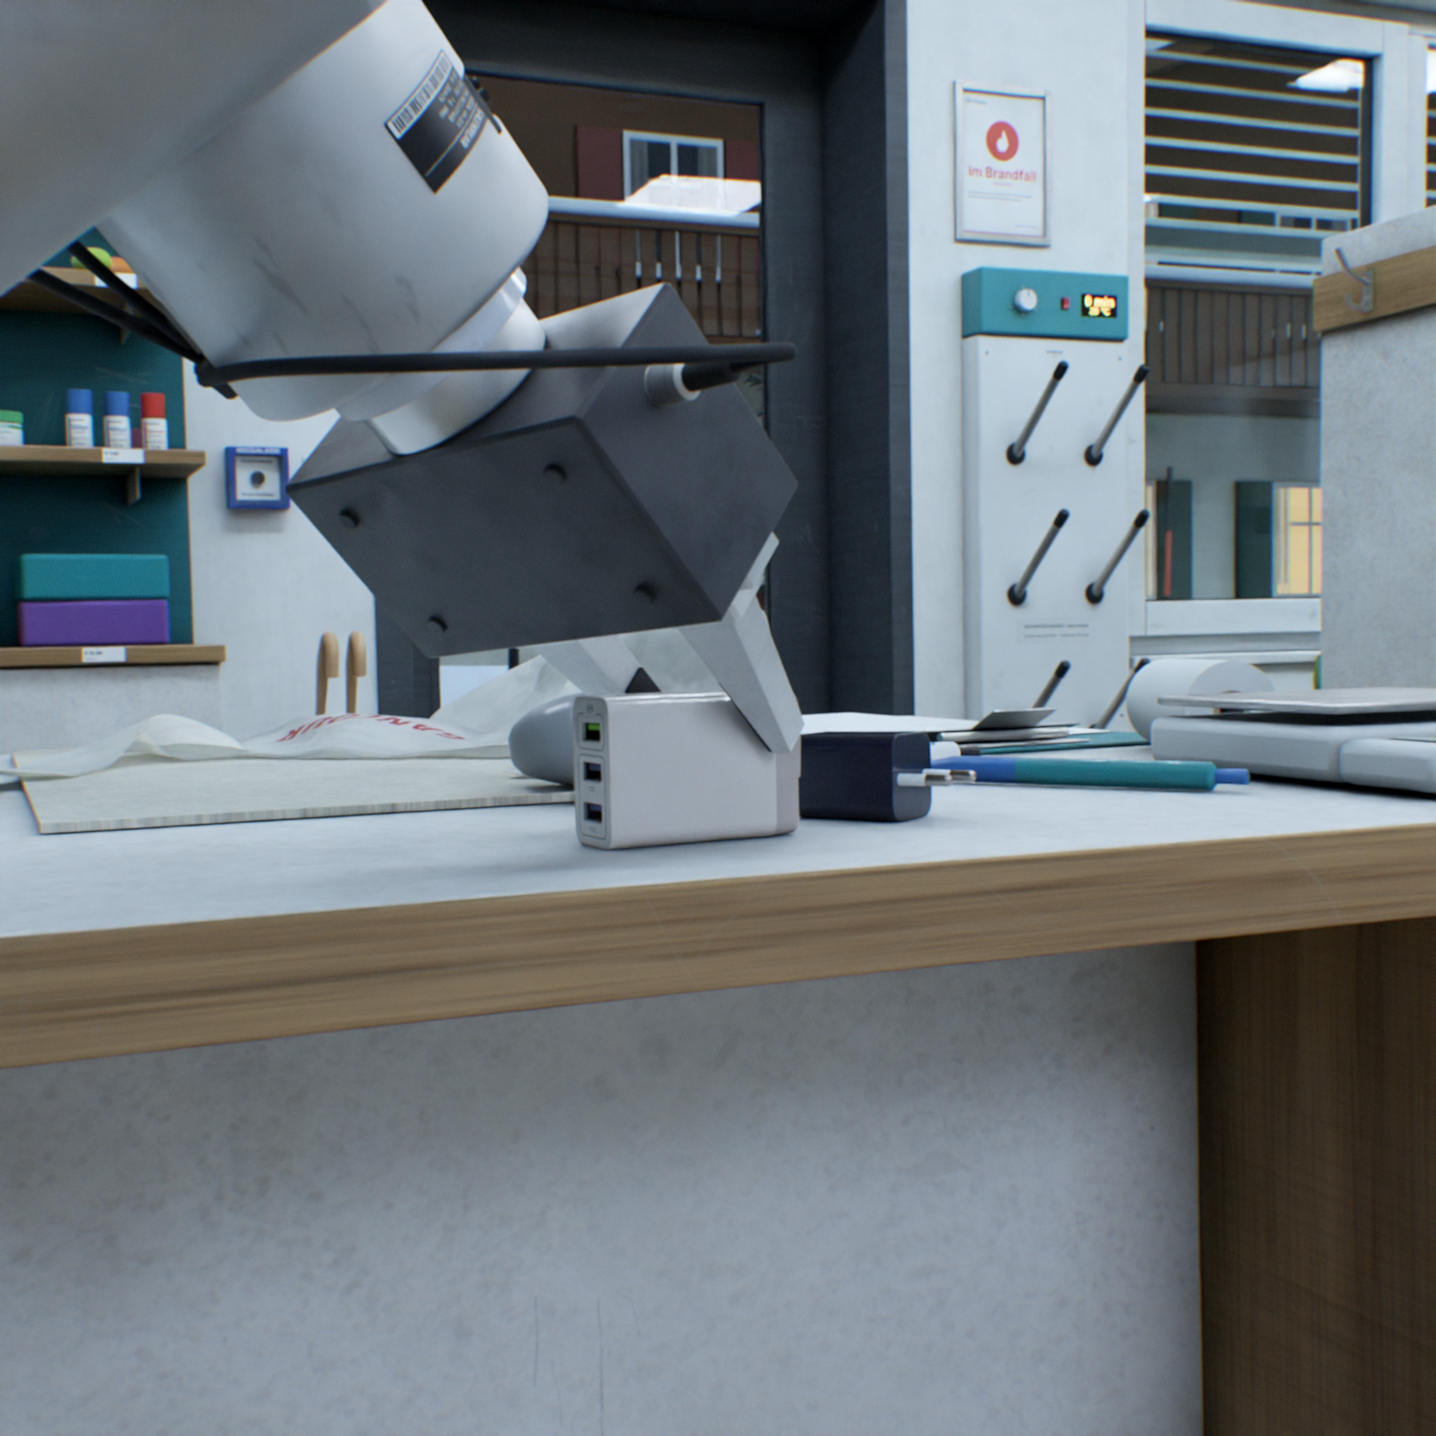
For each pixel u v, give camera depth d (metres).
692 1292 0.820
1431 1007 0.781
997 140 3.777
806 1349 0.844
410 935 0.431
